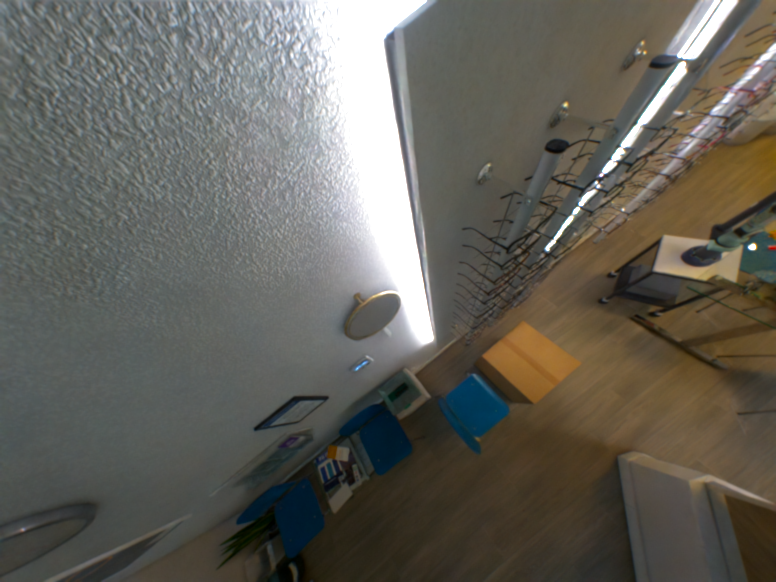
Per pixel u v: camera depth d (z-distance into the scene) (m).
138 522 0.938
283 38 0.250
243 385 0.670
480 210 0.584
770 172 2.330
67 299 0.302
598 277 2.349
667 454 1.722
